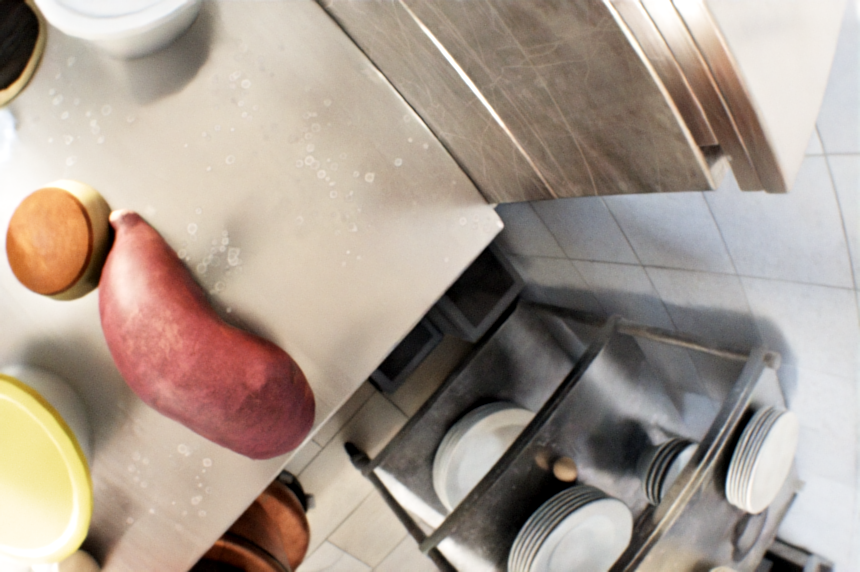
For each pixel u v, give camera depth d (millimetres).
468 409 1181
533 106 243
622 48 171
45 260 211
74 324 255
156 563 286
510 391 1226
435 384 1365
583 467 919
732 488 577
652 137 197
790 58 150
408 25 257
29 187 233
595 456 930
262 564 707
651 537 543
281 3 285
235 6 273
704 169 187
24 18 200
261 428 239
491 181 339
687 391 1028
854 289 453
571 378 883
